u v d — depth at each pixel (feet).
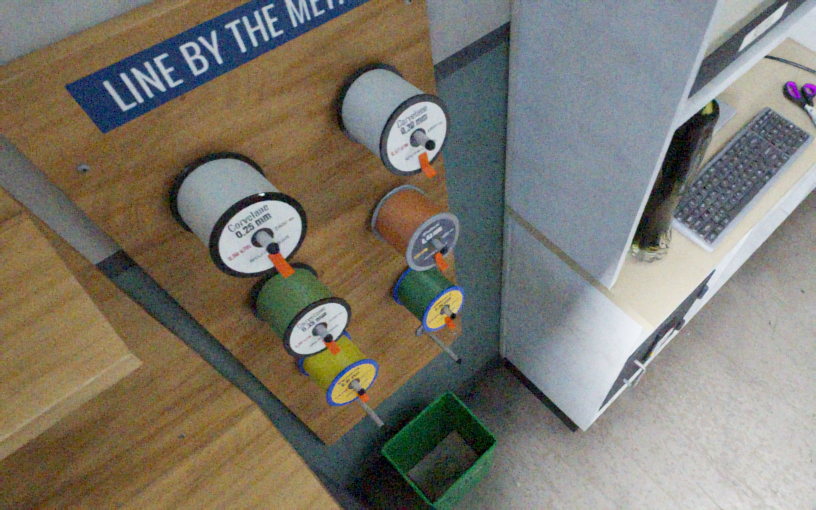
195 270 2.096
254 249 1.808
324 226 2.474
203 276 2.145
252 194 1.724
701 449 6.011
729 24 2.526
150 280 2.065
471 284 4.290
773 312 6.890
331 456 4.479
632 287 3.502
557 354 4.913
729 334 6.708
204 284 2.176
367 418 4.515
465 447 5.703
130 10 1.459
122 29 1.414
